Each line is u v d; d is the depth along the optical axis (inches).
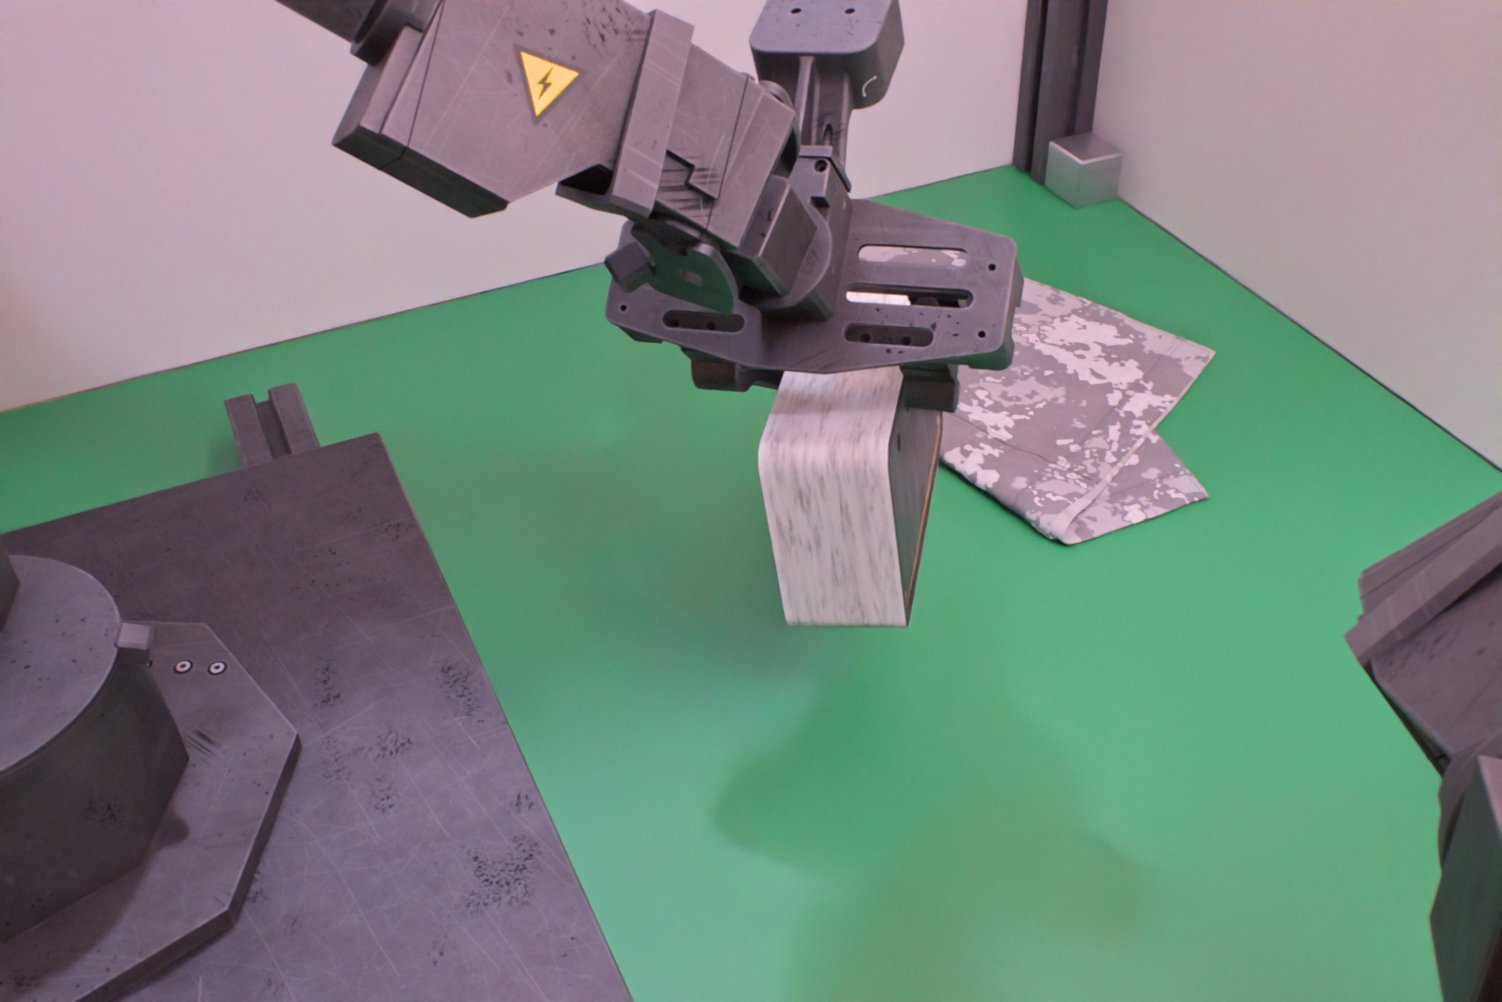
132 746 20.78
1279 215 34.99
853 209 20.82
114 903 20.57
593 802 24.59
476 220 36.34
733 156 16.35
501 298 37.31
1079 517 29.89
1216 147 36.38
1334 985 21.50
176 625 25.01
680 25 15.86
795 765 25.11
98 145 31.48
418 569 26.53
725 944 22.37
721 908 22.89
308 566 26.66
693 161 16.14
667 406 33.44
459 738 23.34
